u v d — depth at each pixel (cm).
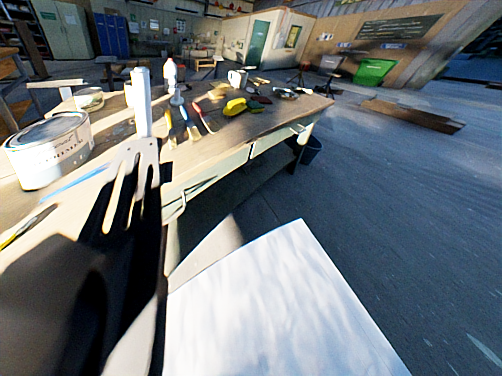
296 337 27.2
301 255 34.1
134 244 8.8
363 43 406.5
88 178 29.6
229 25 614.8
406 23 356.1
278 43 409.8
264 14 429.7
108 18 410.5
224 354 25.3
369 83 372.0
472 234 95.8
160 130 43.9
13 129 81.2
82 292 6.4
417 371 58.4
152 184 10.5
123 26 435.3
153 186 10.4
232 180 77.8
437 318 67.6
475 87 455.2
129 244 8.5
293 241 35.6
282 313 28.4
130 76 266.1
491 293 77.8
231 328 26.7
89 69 326.7
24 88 214.0
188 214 63.1
